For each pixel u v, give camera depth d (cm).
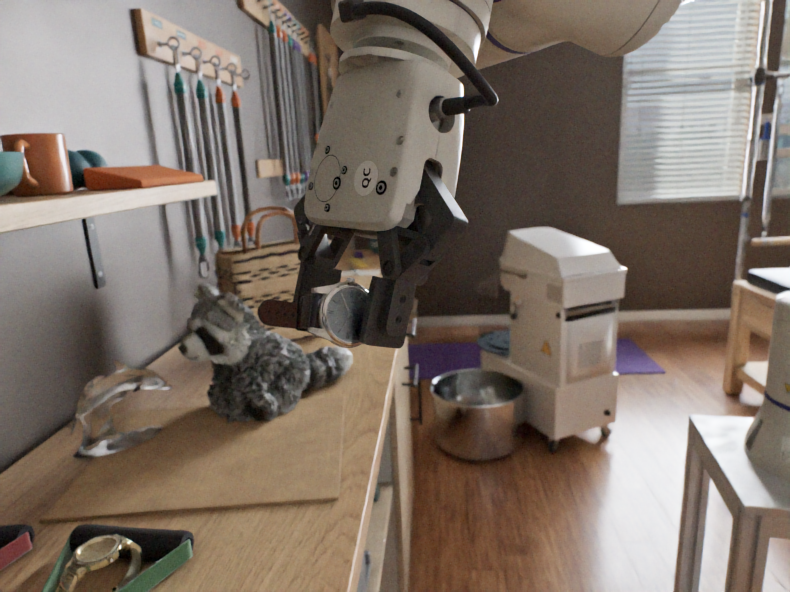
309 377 95.1
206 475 71.4
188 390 100.0
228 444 79.0
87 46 99.7
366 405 90.2
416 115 31.2
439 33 27.6
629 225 398.6
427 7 31.1
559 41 44.0
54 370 88.7
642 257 403.6
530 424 266.5
